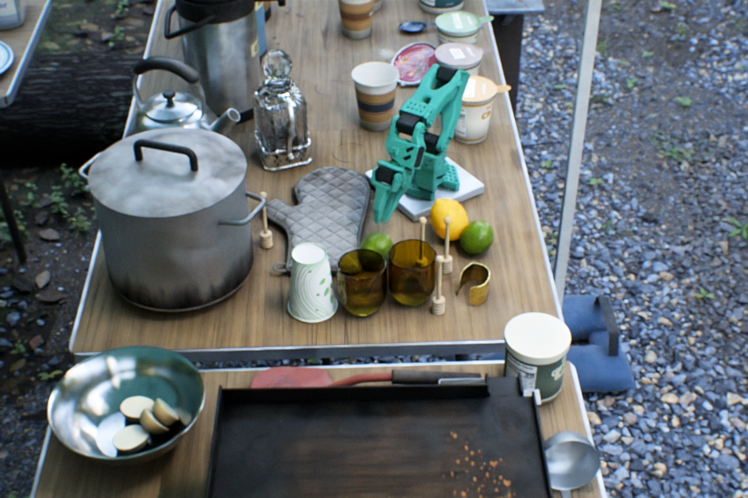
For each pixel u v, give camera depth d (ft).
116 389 5.288
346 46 8.031
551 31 13.335
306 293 5.651
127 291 5.726
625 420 8.459
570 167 7.791
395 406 4.737
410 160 5.879
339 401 4.763
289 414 4.707
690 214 10.486
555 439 4.775
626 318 9.366
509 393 4.796
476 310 5.810
